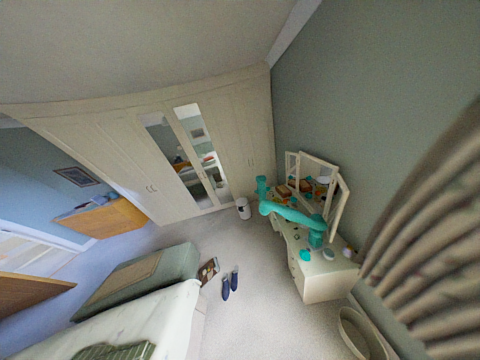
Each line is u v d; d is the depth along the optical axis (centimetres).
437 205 40.7
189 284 108.4
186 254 151.3
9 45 75.8
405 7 48.1
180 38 79.0
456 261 42.1
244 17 77.3
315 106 90.7
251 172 224.5
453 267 43.6
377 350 93.8
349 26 62.8
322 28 75.7
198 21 71.1
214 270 161.6
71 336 101.7
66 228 254.2
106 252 246.8
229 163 208.8
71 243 254.2
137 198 220.0
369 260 68.1
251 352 109.0
